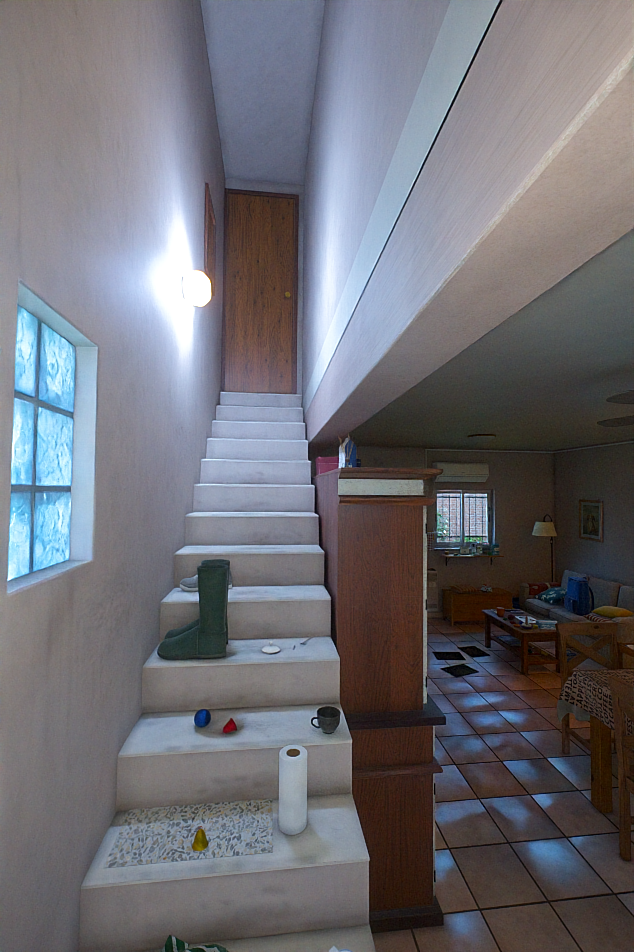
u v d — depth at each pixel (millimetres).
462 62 719
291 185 4376
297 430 3621
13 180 796
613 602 5160
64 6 980
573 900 2010
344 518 1971
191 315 2581
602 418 3902
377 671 1964
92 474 1192
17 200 809
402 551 1999
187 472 2520
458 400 3187
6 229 777
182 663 1687
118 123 1329
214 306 3611
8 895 810
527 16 535
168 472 2047
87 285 1121
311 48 3035
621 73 394
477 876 2131
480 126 653
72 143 1027
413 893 1906
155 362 1791
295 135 3779
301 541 2542
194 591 2089
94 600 1193
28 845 876
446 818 2508
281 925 1186
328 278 2392
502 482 6702
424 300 883
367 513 1985
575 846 2317
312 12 2806
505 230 630
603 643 3224
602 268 1299
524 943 1817
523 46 543
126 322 1426
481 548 6517
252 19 2851
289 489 2807
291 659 1738
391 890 1895
